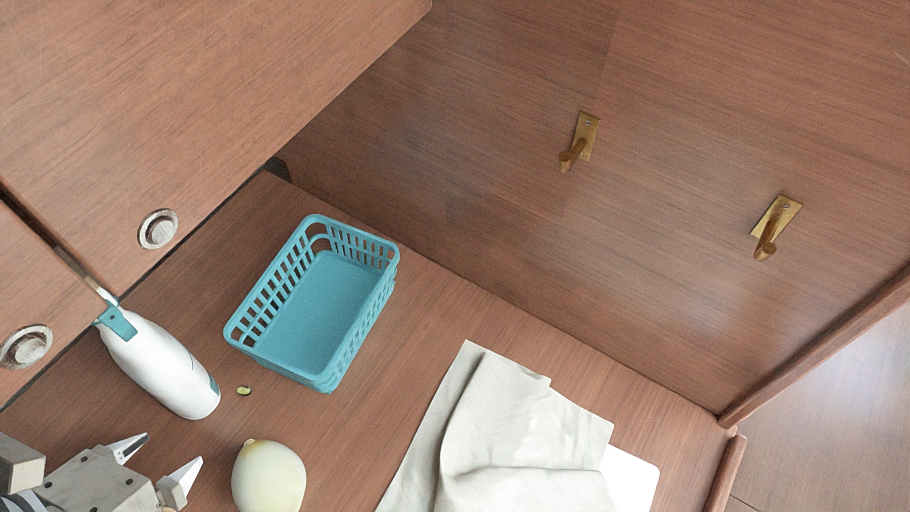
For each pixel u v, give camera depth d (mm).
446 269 806
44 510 499
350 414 694
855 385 1657
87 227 284
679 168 459
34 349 285
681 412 699
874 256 419
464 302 778
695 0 357
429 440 673
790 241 451
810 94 360
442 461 633
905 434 1582
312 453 669
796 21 335
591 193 536
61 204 266
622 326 671
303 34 354
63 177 261
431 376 721
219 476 654
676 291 571
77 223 278
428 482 648
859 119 355
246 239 831
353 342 694
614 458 665
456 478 628
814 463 1538
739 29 355
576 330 737
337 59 394
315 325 754
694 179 458
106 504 519
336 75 401
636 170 485
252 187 884
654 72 409
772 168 413
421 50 522
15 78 225
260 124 357
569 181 540
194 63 294
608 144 481
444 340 748
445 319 764
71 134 255
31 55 226
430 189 684
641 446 676
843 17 320
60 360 728
